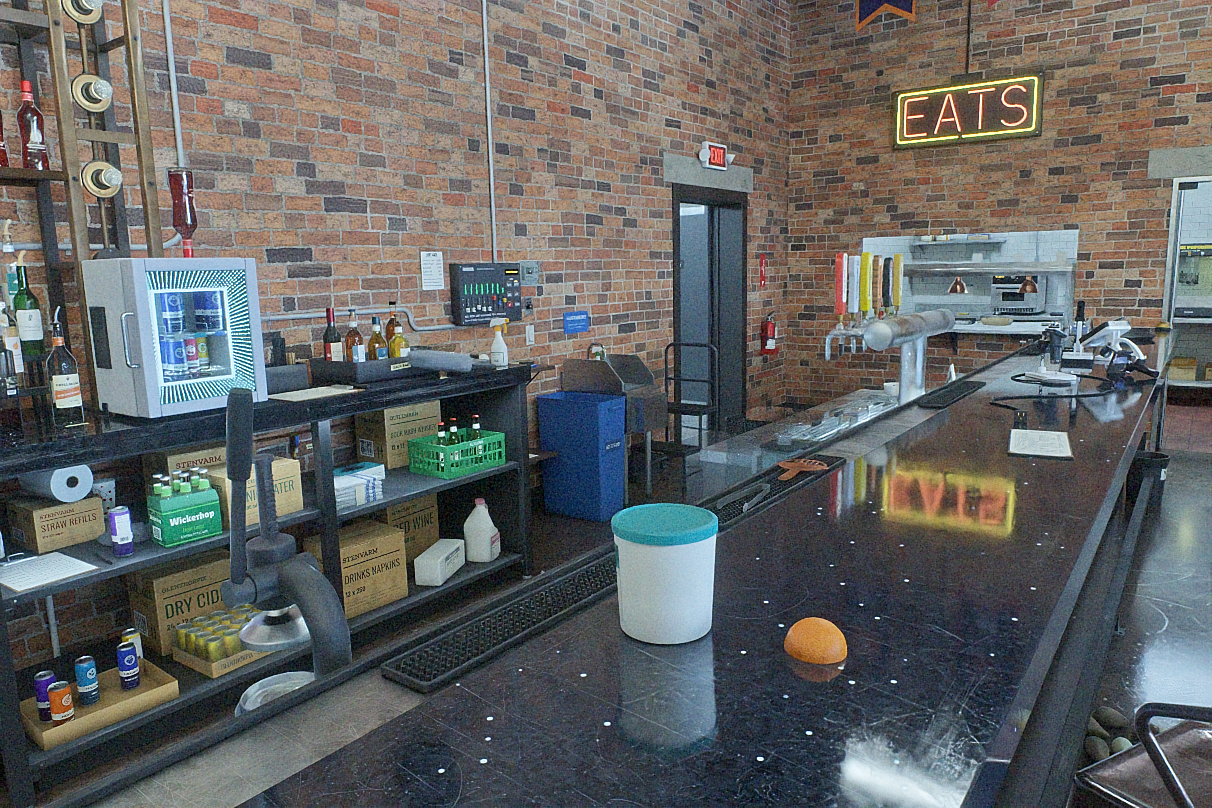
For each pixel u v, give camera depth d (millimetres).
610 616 1050
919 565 1202
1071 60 6362
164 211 3249
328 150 3823
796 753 745
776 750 751
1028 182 6668
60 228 2958
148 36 3144
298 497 3068
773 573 1184
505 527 4113
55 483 2667
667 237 6234
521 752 757
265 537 1034
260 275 3602
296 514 3028
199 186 3353
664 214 6174
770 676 887
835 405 3580
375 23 3972
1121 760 1261
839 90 7463
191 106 3299
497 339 3870
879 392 3913
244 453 921
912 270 7155
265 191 3587
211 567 3138
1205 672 2983
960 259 9995
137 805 711
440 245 4424
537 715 820
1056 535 1317
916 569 1186
